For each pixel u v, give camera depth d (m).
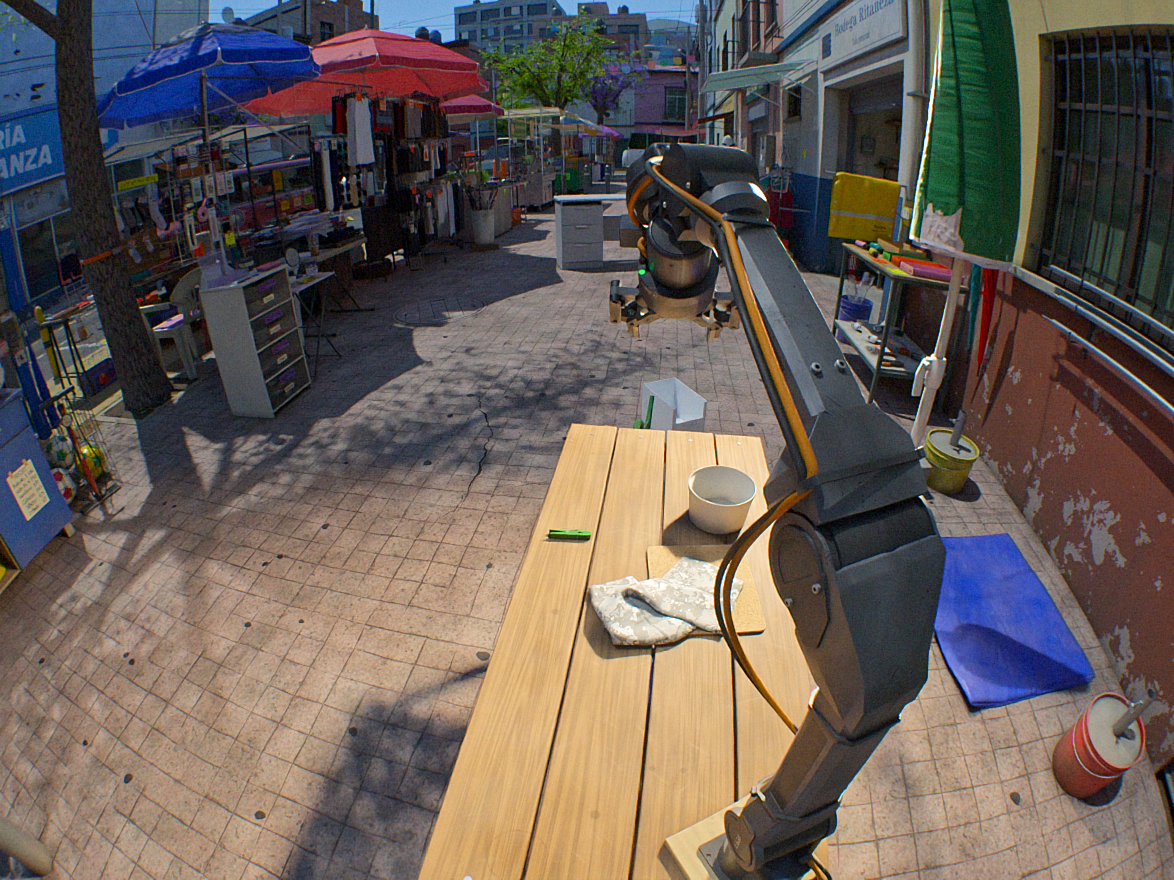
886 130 4.750
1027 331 1.822
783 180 5.604
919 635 0.228
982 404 2.241
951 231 0.834
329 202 3.567
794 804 0.285
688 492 0.991
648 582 0.762
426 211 5.170
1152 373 1.026
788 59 5.902
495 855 0.431
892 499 0.240
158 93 2.695
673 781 0.510
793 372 0.267
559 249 5.520
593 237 5.344
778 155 7.143
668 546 0.857
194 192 2.160
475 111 6.482
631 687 0.630
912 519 0.241
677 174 0.338
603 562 0.835
